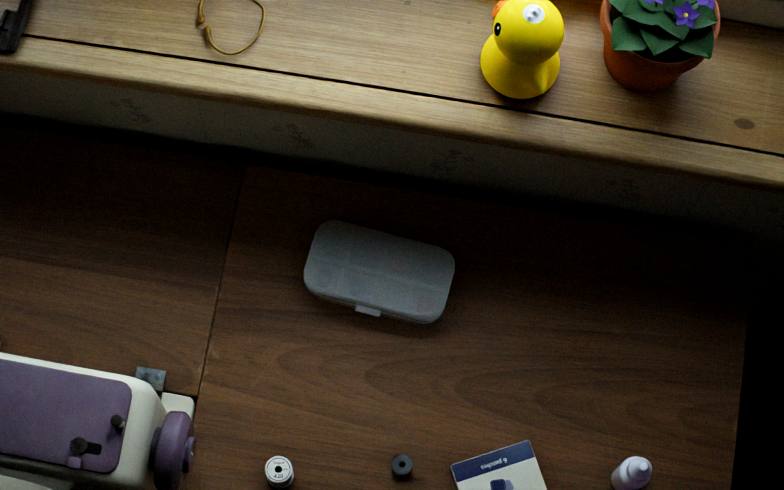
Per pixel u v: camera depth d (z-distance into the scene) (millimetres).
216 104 1440
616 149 1324
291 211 1514
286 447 1434
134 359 1456
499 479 1421
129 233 1499
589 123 1335
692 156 1325
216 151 1567
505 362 1471
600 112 1336
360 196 1523
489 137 1327
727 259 1517
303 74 1337
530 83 1298
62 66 1330
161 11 1352
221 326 1471
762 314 1818
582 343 1481
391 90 1338
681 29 1237
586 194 1516
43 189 1511
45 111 1530
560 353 1476
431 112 1328
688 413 1461
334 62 1341
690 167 1323
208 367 1457
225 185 1521
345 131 1456
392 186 1586
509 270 1503
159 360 1457
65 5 1350
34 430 1190
